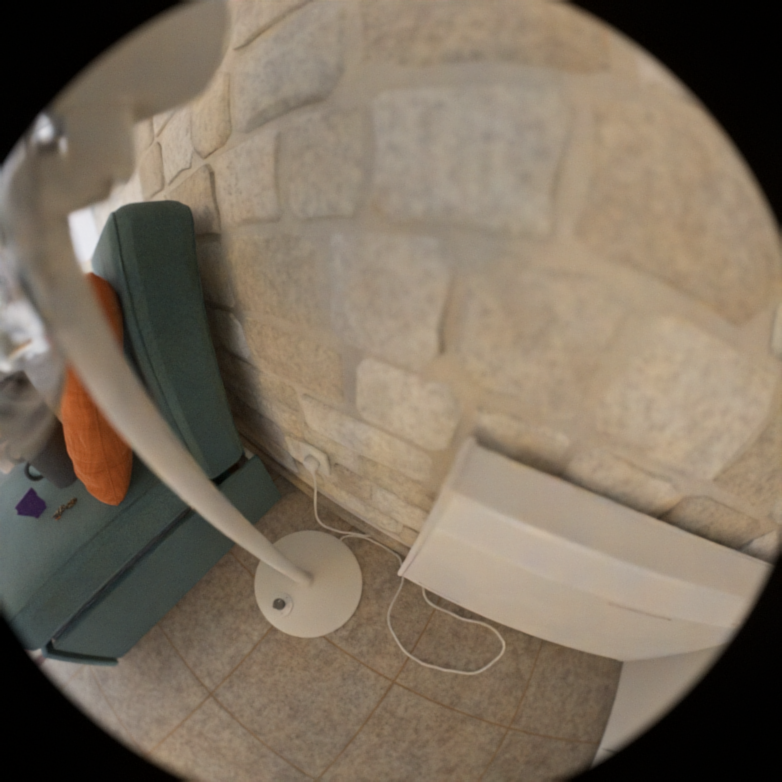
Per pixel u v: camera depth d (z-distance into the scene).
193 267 0.312
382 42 0.092
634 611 0.138
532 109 0.089
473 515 0.195
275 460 0.806
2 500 0.187
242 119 0.187
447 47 0.081
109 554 0.260
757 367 0.066
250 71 0.138
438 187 0.156
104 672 0.203
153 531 0.346
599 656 0.316
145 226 0.219
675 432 0.134
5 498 0.195
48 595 0.135
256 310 0.390
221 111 0.186
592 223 0.116
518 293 0.173
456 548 0.248
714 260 0.066
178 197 0.334
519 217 0.140
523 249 0.159
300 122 0.169
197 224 0.345
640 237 0.099
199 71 0.051
